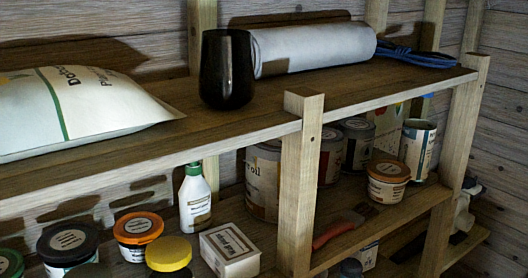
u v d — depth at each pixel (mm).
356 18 1068
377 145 1284
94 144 487
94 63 703
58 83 474
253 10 867
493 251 1545
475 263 1615
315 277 1128
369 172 912
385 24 1076
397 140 1347
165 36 766
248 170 840
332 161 948
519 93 1357
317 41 794
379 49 953
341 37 829
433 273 1078
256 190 831
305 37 782
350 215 845
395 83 763
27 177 411
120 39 717
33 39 633
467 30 1414
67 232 672
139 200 842
